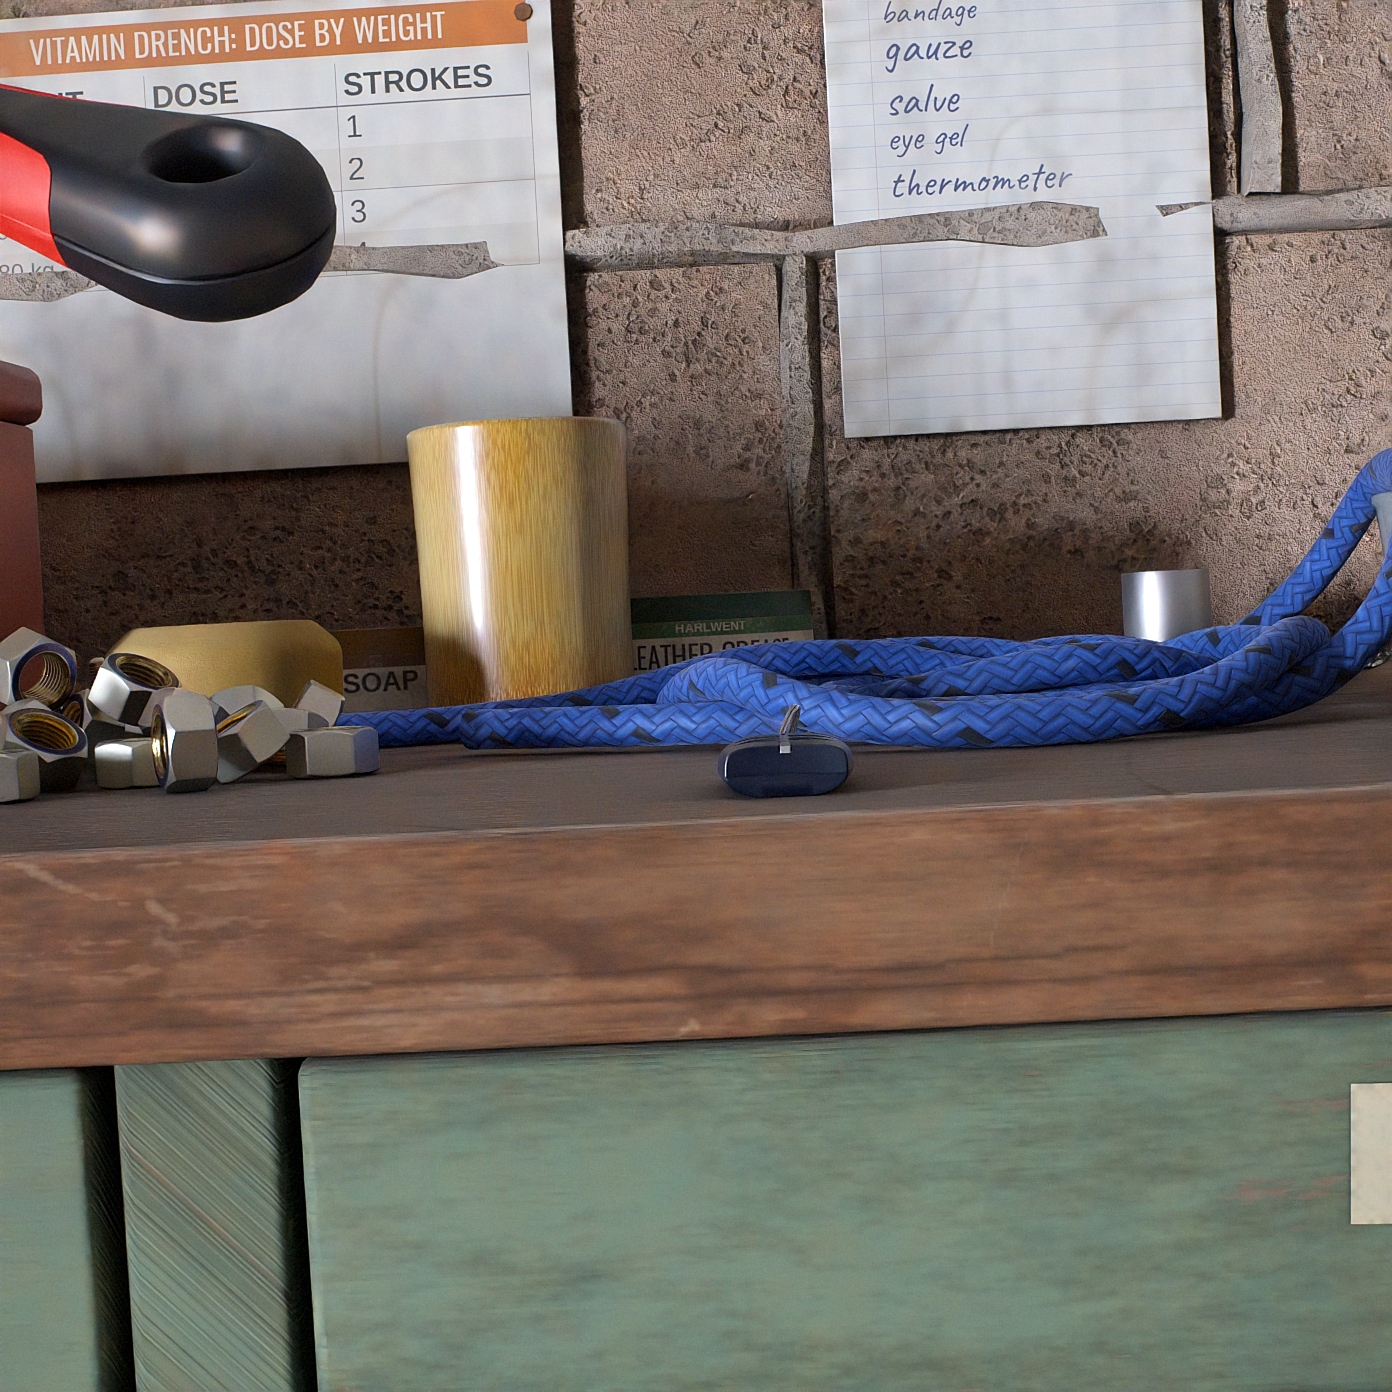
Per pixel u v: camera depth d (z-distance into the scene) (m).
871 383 0.880
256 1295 0.358
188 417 0.888
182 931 0.334
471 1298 0.354
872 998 0.331
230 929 0.334
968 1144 0.351
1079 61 0.872
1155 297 0.875
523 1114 0.353
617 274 0.888
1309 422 0.881
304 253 0.288
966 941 0.330
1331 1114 0.349
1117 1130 0.350
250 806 0.403
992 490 0.887
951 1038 0.351
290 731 0.504
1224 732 0.471
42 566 0.901
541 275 0.882
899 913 0.330
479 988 0.333
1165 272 0.874
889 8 0.873
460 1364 0.355
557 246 0.881
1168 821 0.328
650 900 0.331
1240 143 0.884
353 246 0.882
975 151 0.874
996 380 0.878
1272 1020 0.349
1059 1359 0.352
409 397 0.885
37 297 0.888
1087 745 0.447
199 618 0.900
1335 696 0.596
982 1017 0.331
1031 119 0.873
